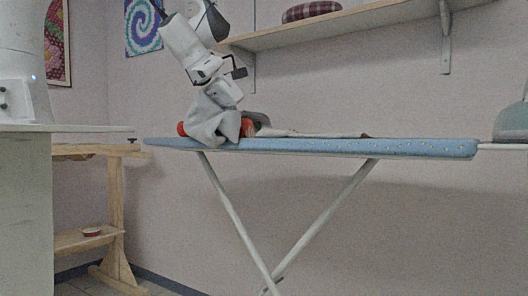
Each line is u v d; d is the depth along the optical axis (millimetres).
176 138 997
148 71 1924
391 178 1123
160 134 1882
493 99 950
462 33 988
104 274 1954
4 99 595
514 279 948
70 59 1985
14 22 612
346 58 1202
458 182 1006
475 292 997
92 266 2070
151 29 1859
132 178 2067
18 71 615
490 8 952
